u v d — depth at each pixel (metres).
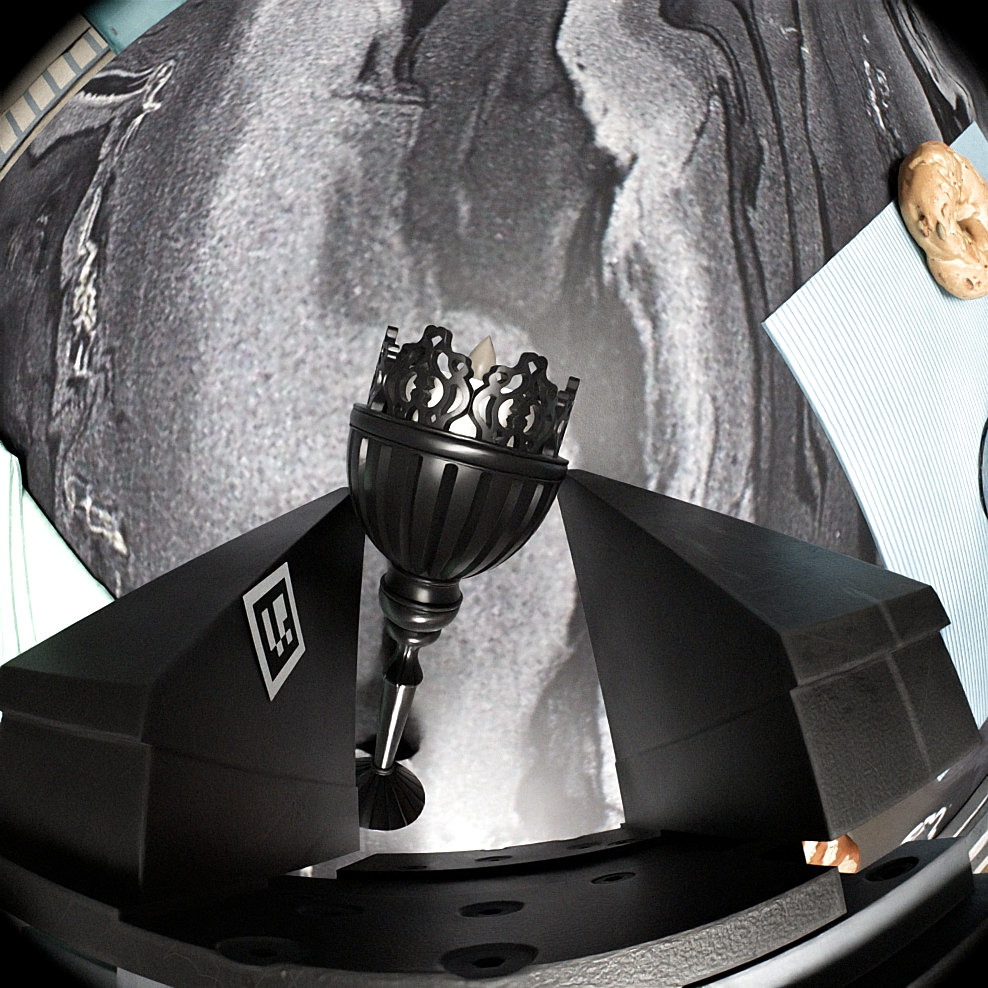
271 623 0.054
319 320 0.125
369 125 0.117
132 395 0.120
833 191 0.135
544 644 0.145
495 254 0.128
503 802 0.153
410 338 0.129
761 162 0.131
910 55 0.127
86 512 0.123
